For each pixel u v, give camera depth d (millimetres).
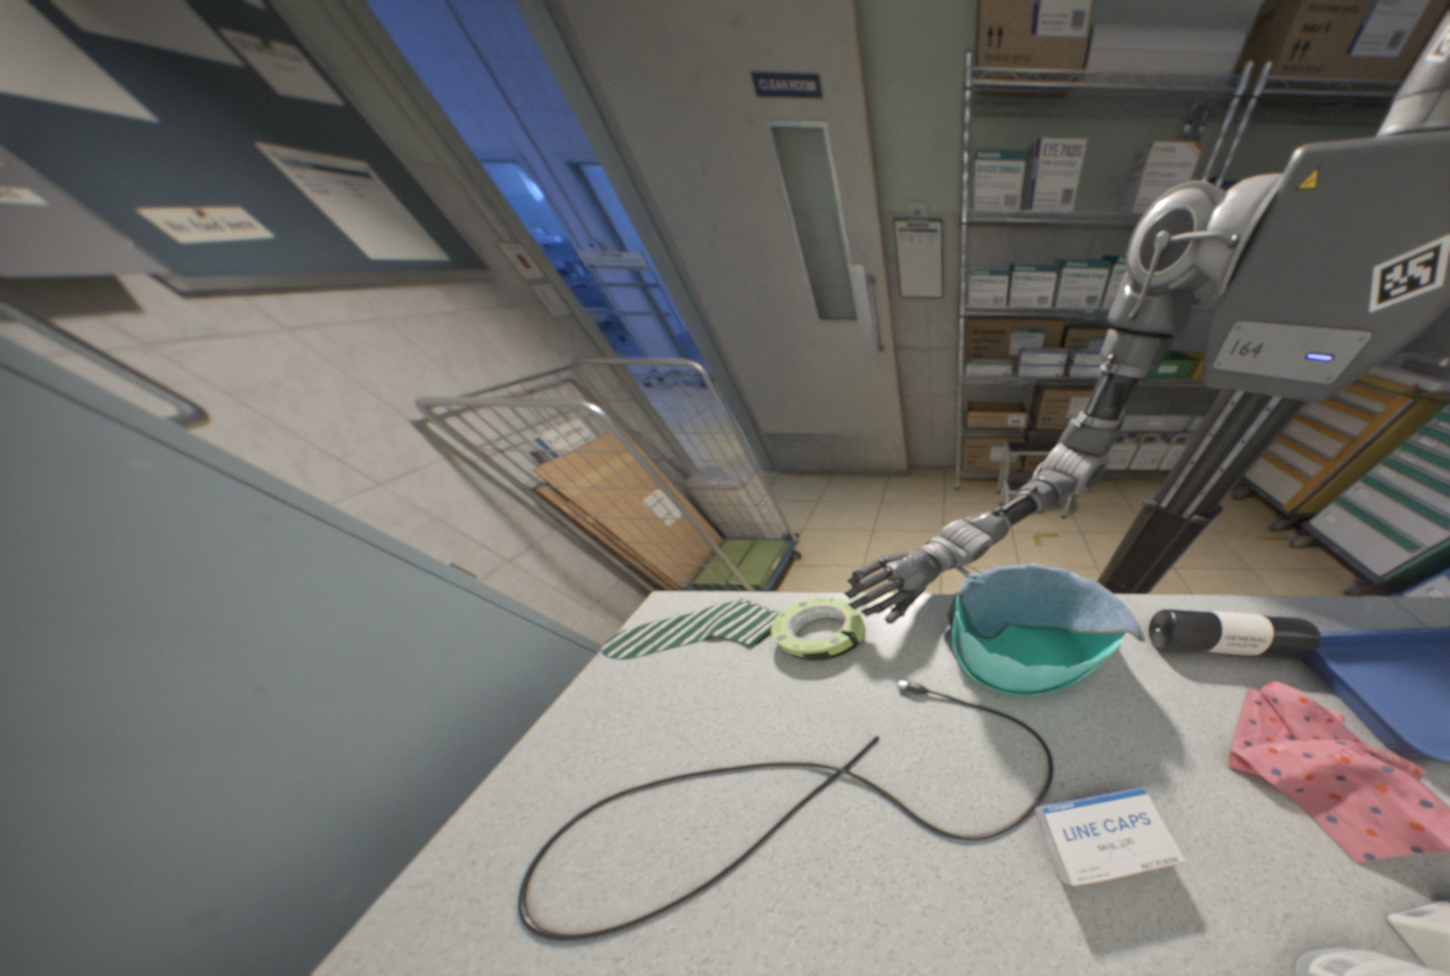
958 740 410
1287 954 287
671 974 274
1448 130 293
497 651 431
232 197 639
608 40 1220
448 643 389
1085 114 1440
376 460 813
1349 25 1106
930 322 2035
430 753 376
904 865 325
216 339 636
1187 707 445
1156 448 2386
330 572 314
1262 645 457
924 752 400
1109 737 416
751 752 396
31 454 212
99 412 230
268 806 287
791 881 316
